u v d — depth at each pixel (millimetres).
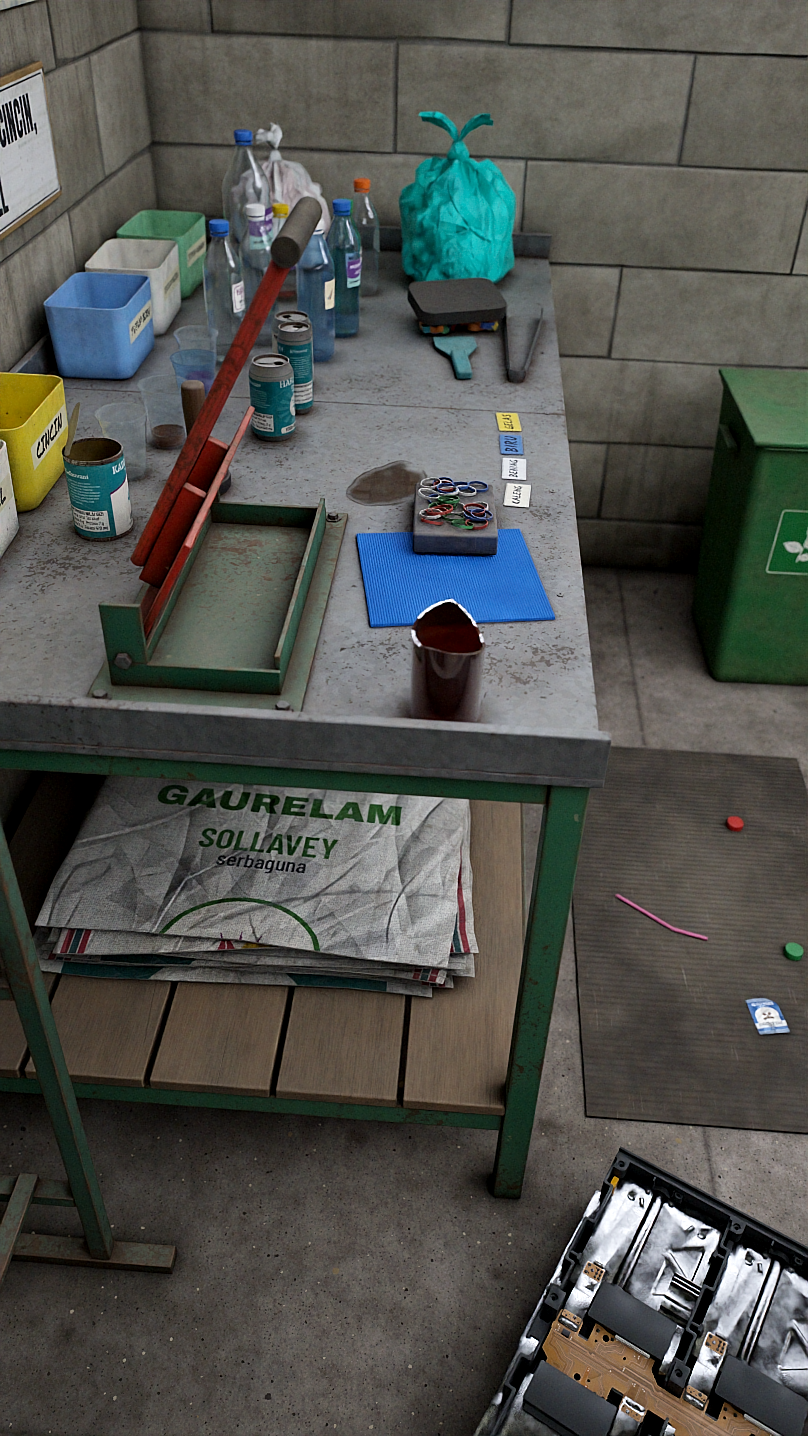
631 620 2792
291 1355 1405
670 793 2267
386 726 1057
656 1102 1700
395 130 2387
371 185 2454
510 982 1606
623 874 2082
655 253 2498
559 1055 1768
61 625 1266
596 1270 1363
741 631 2491
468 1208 1564
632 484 2844
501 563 1396
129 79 2251
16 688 1169
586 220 2466
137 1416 1345
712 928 1982
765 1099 1709
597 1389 1258
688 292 2546
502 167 2413
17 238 1756
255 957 1572
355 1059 1496
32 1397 1359
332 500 1529
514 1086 1411
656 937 1962
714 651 2561
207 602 1302
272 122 2392
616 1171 1453
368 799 1797
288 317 1800
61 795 1896
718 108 2316
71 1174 1345
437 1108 1456
